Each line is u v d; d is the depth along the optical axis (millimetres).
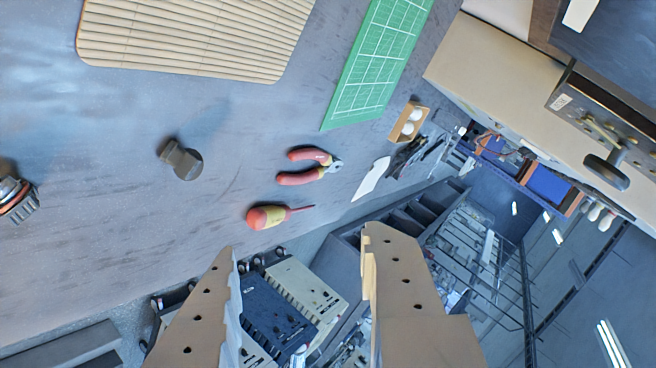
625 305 3870
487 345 8572
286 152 507
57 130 215
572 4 195
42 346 1301
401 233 110
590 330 4347
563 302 4873
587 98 374
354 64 508
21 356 1201
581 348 4257
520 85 756
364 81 567
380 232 110
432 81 858
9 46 158
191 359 64
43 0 161
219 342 69
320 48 423
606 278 4864
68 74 201
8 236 218
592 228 6798
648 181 635
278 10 323
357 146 719
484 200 14242
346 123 607
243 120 389
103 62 215
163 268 419
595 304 4697
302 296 2591
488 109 797
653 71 197
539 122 744
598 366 3583
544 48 638
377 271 90
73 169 243
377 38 515
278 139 470
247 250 588
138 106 265
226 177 424
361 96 591
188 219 408
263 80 370
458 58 817
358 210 4492
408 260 95
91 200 274
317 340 2974
